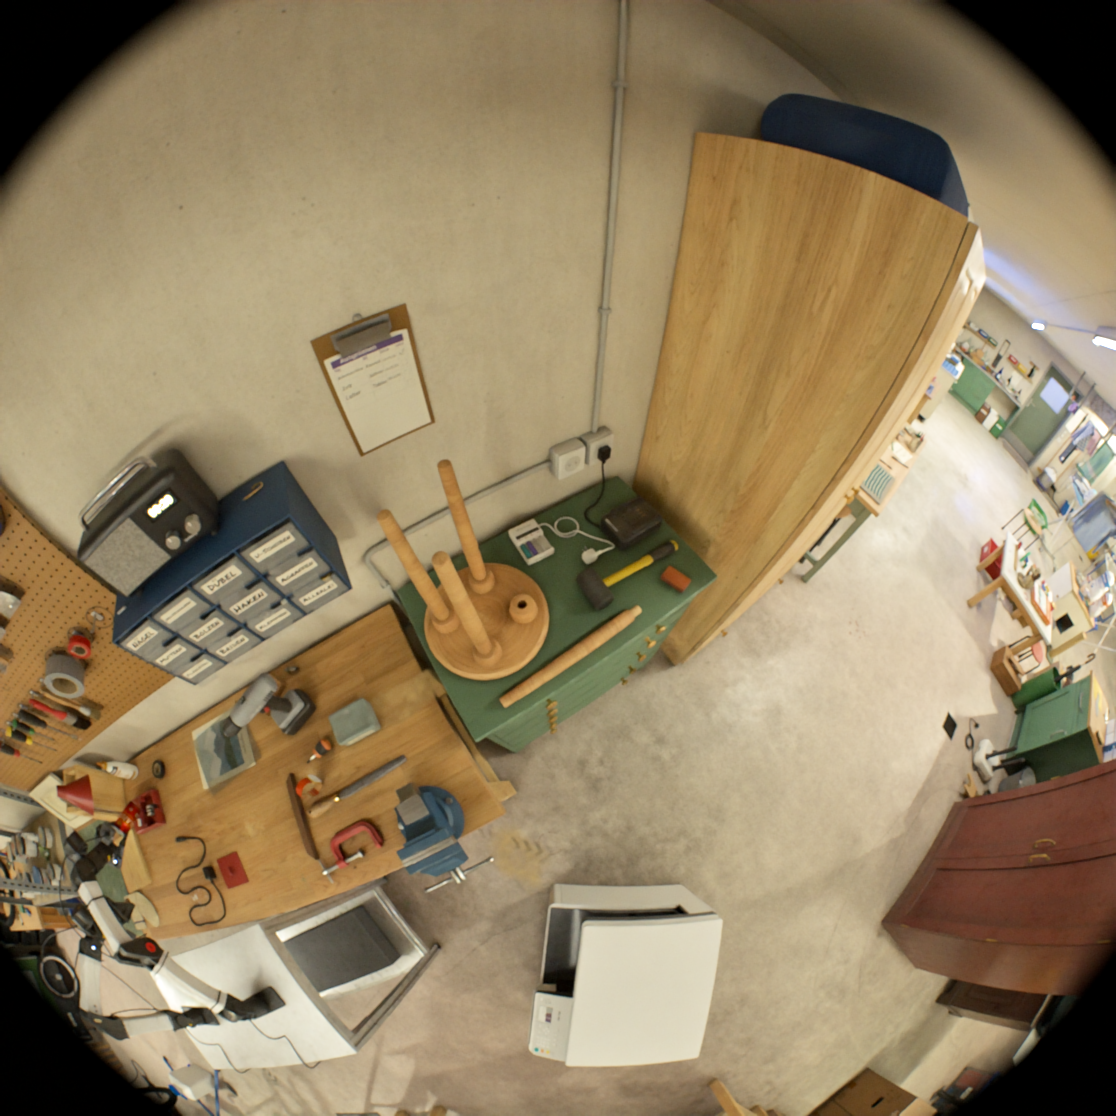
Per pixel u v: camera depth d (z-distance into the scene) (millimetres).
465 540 786
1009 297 1654
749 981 877
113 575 317
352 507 732
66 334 133
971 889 570
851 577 2087
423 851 567
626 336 816
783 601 1997
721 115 381
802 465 727
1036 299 848
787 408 688
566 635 929
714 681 1756
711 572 1031
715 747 1575
